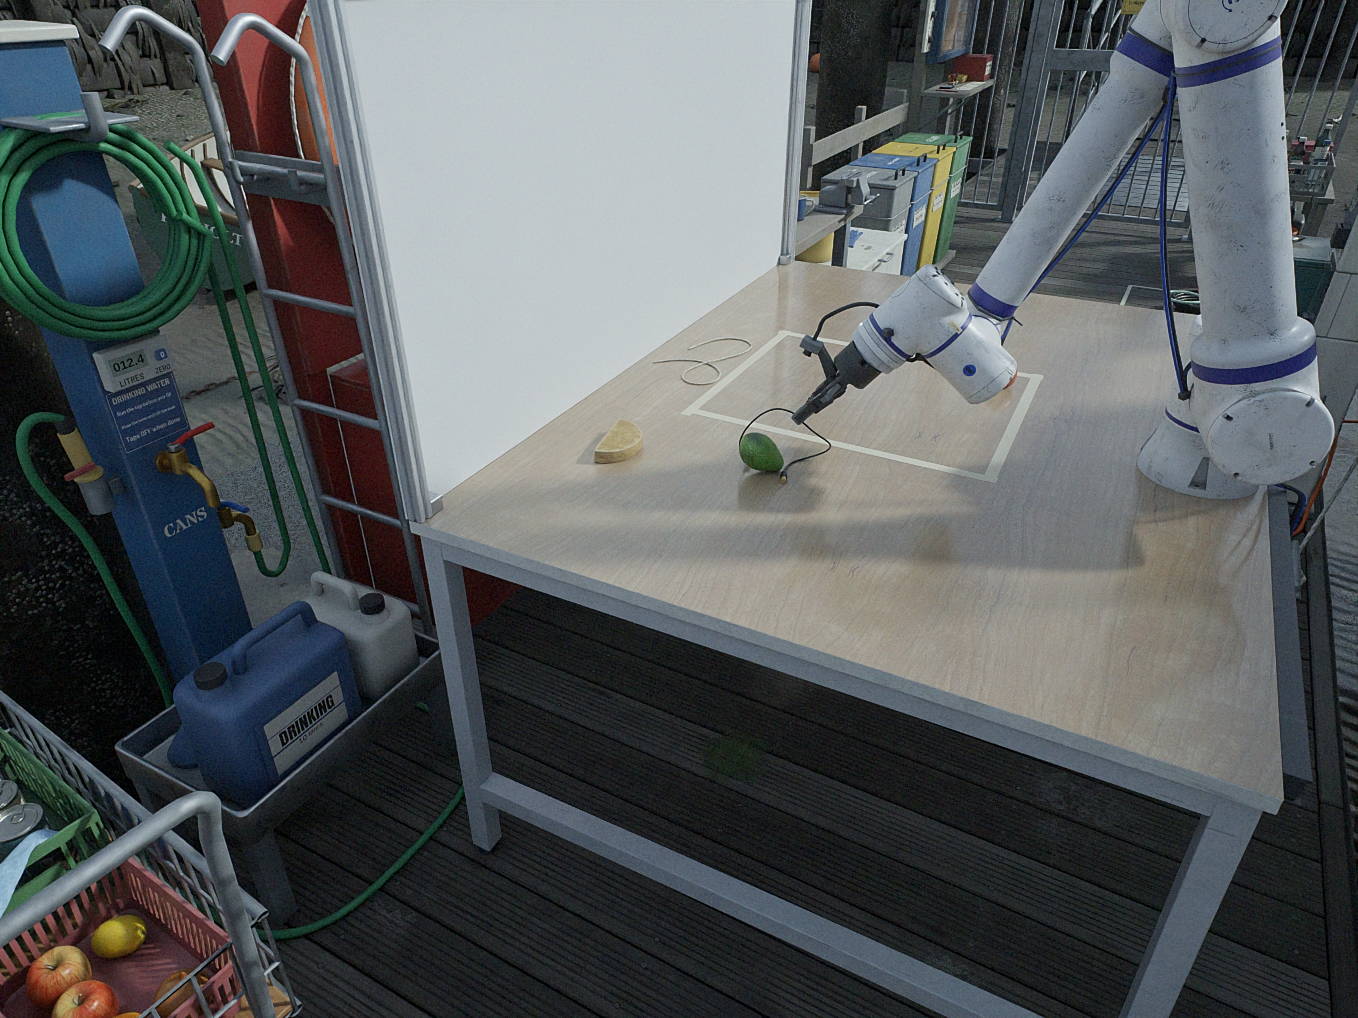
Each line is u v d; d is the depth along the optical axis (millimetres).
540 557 1477
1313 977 1785
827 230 3294
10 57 1417
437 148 1431
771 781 2183
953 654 1273
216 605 1982
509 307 1686
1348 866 2072
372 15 1266
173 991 1178
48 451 1866
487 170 1546
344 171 1279
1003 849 2023
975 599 1380
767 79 2455
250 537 2074
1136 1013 1331
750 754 2254
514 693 2442
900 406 1963
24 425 1604
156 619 1977
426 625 2295
